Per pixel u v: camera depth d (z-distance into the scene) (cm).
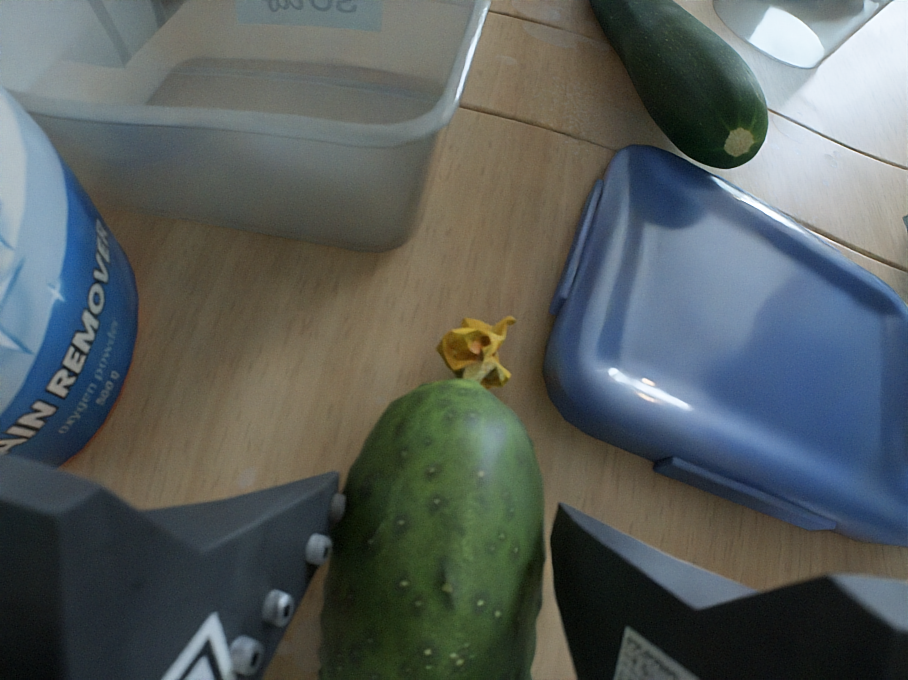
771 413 14.1
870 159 22.9
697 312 15.2
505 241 16.7
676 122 16.2
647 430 13.1
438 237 16.4
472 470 9.2
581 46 22.2
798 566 13.2
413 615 7.8
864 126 24.3
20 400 8.7
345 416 13.8
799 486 12.9
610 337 14.4
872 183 22.0
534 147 18.6
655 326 14.8
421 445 9.5
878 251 19.7
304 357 14.3
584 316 14.3
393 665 7.5
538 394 14.7
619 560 7.3
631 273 15.4
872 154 23.2
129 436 12.7
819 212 20.0
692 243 16.3
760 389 14.4
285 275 15.3
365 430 13.7
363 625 8.0
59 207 8.9
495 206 17.2
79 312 10.0
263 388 13.8
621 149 17.5
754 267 16.4
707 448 13.1
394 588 8.1
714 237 16.6
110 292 11.7
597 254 15.2
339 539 9.6
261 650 6.1
